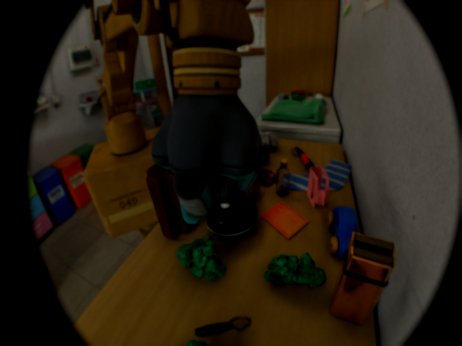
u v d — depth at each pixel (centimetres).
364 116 55.7
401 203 28.8
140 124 76.7
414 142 26.3
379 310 30.1
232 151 14.9
